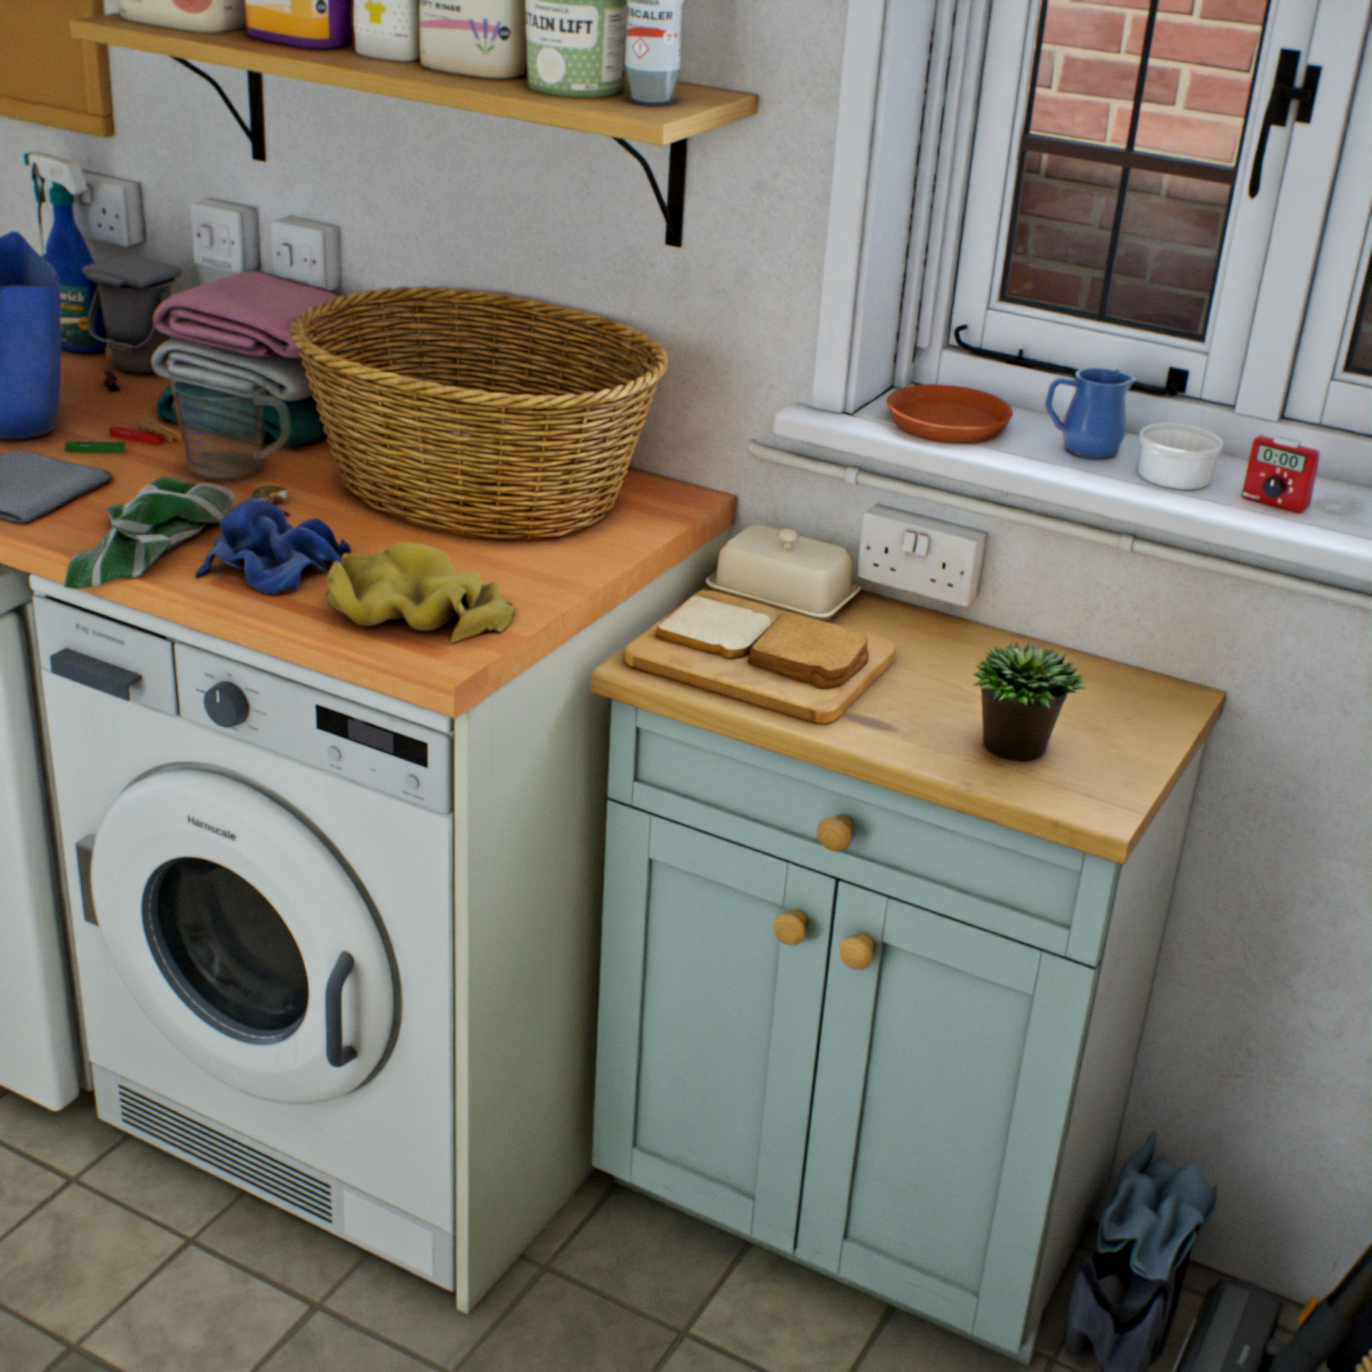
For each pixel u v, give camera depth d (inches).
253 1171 96.87
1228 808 86.76
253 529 83.26
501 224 93.52
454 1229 90.74
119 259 102.82
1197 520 79.70
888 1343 92.27
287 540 82.25
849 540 90.97
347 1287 93.52
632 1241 97.28
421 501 86.42
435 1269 92.60
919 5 81.67
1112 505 81.30
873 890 81.37
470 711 76.08
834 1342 92.12
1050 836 74.43
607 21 79.91
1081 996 77.99
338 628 78.08
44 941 95.93
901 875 80.06
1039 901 77.50
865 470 89.00
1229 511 80.17
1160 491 81.74
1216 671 84.33
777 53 82.79
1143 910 83.37
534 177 91.49
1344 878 85.31
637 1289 94.44
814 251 85.75
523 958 86.69
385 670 75.63
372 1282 93.90
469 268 95.55
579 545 86.71
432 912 82.11
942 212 87.78
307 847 82.91
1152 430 83.67
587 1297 93.78
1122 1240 89.19
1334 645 81.15
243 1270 94.19
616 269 91.30
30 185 108.36
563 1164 97.61
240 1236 96.09
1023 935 78.20
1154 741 79.91
